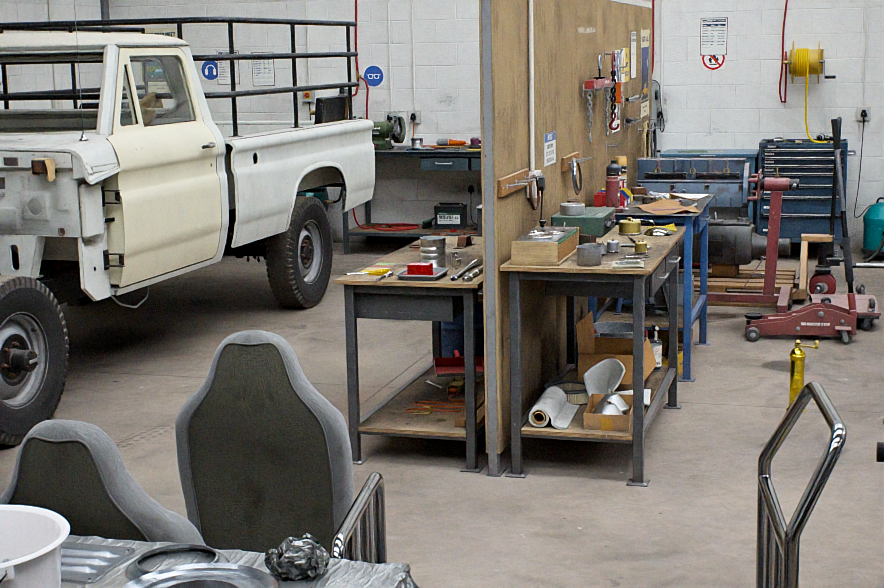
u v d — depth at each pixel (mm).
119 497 3001
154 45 7330
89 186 6547
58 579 1930
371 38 11999
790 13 10971
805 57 10673
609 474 5529
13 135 6827
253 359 3813
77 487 3009
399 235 11533
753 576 4440
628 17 8532
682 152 11011
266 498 3968
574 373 6420
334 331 8482
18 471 3045
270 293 9878
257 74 12356
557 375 6632
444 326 7057
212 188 7632
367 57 12040
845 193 10601
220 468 3940
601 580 4433
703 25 11173
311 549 2401
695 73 11265
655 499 5213
